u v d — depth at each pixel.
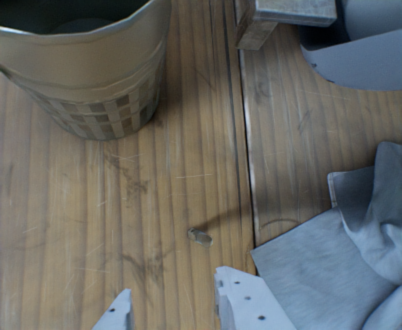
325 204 0.199
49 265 0.156
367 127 0.218
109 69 0.092
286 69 0.212
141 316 0.162
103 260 0.163
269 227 0.187
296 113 0.207
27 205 0.159
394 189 0.188
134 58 0.094
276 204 0.191
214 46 0.202
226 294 0.087
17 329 0.148
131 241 0.168
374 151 0.216
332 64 0.143
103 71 0.091
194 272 0.172
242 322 0.073
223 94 0.197
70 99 0.108
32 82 0.094
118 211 0.169
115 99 0.116
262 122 0.200
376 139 0.218
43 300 0.153
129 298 0.092
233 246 0.180
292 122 0.205
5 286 0.150
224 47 0.203
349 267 0.191
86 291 0.158
